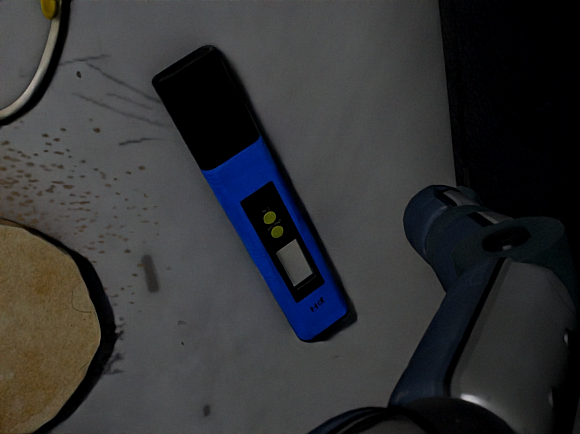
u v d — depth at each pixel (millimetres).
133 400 348
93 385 335
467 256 87
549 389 68
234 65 307
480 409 61
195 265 336
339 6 319
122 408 347
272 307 367
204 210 327
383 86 347
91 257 310
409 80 353
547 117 307
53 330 304
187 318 345
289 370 389
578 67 280
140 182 307
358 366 413
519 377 65
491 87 331
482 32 321
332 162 350
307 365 394
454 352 67
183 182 316
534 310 73
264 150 315
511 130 331
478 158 362
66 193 294
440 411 60
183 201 320
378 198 372
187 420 369
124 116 293
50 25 266
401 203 381
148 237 319
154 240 321
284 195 327
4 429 311
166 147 306
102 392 338
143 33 283
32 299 294
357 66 336
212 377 366
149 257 323
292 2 308
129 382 343
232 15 298
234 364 369
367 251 383
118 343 332
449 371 65
